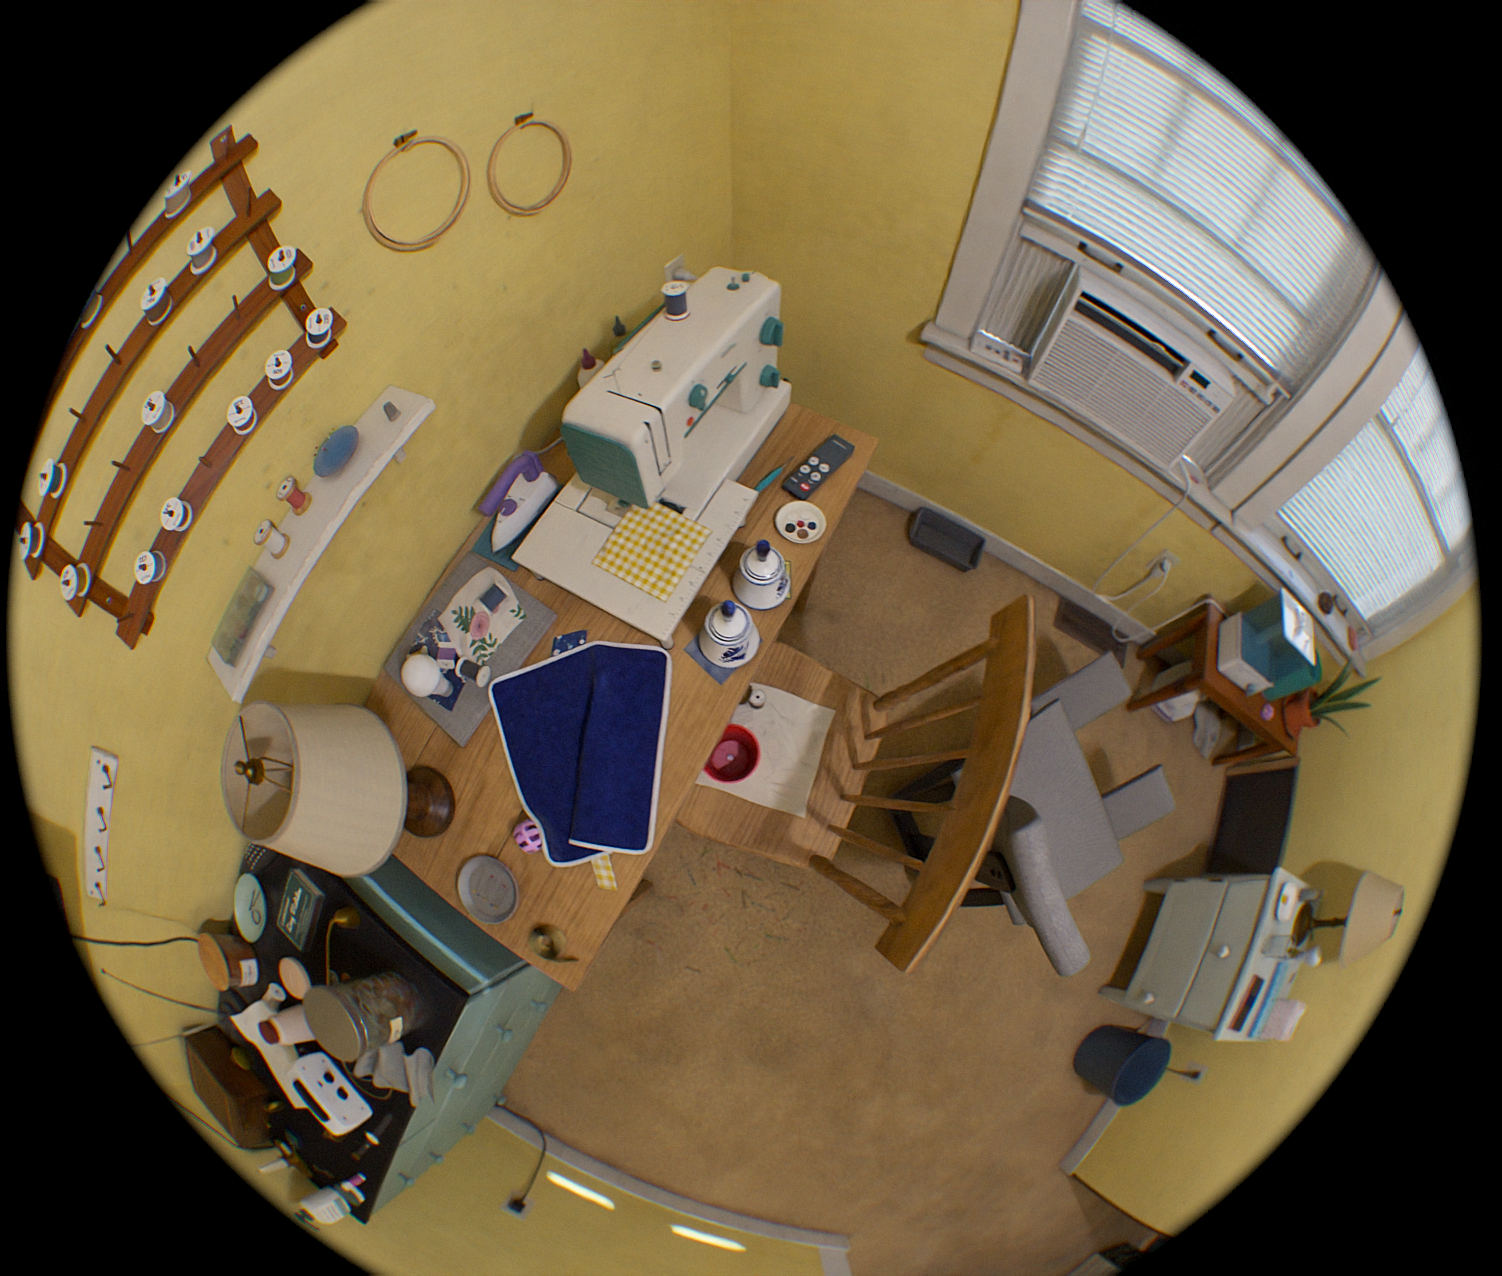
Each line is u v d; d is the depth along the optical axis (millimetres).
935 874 541
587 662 745
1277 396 605
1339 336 331
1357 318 242
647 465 590
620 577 710
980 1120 1019
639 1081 1102
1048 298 862
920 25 370
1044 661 1534
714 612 696
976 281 869
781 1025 1177
